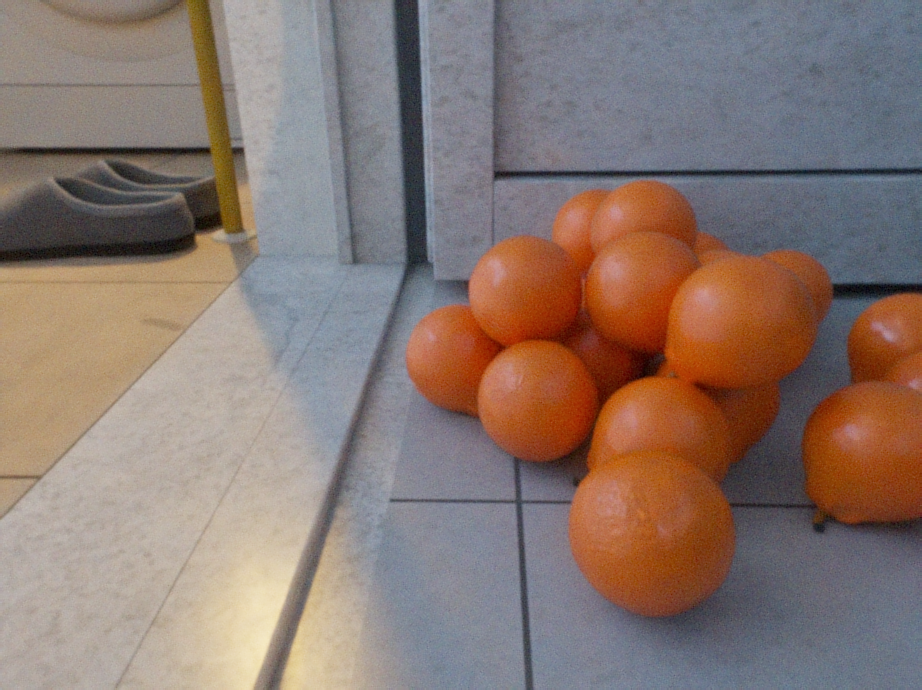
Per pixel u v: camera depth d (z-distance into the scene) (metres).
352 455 0.433
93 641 0.309
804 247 0.626
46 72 1.318
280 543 0.346
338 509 0.386
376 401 0.493
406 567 0.345
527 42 0.588
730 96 0.593
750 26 0.572
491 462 0.424
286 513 0.366
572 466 0.419
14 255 0.784
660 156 0.617
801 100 0.591
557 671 0.290
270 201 0.775
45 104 1.343
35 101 1.341
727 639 0.303
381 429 0.459
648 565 0.280
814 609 0.318
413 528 0.371
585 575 0.306
